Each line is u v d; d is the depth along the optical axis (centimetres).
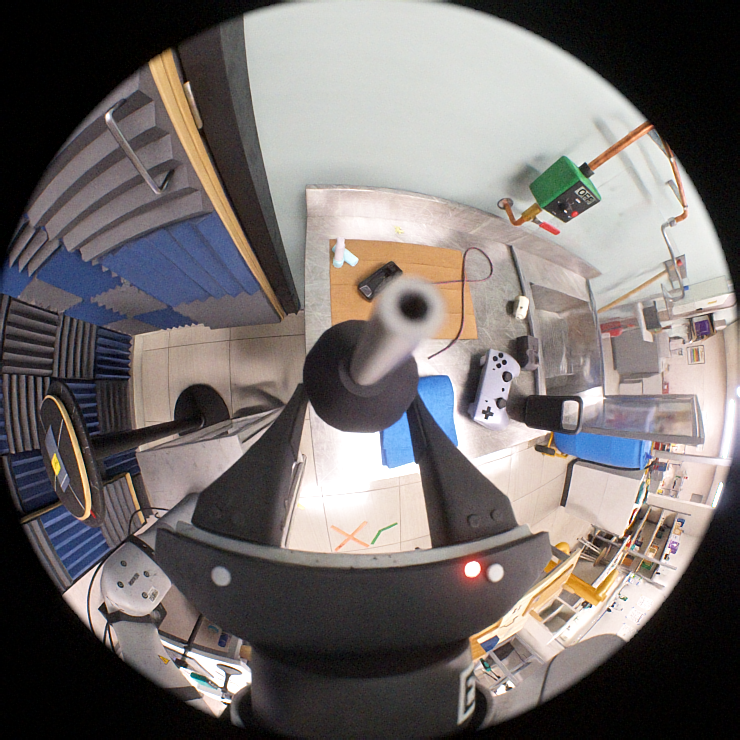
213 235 25.1
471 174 29.0
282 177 29.3
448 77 9.7
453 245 43.7
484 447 41.9
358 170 30.2
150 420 94.3
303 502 109.1
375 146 24.5
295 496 65.5
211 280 39.6
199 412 99.1
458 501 6.4
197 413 98.0
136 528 51.6
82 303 33.7
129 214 13.0
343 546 110.7
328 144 23.4
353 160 27.6
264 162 24.6
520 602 48.8
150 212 15.3
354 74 10.5
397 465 37.2
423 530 120.0
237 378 107.6
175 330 101.2
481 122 16.5
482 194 34.2
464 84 10.2
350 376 6.4
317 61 7.8
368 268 39.2
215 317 61.8
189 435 56.4
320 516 110.0
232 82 6.1
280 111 15.2
